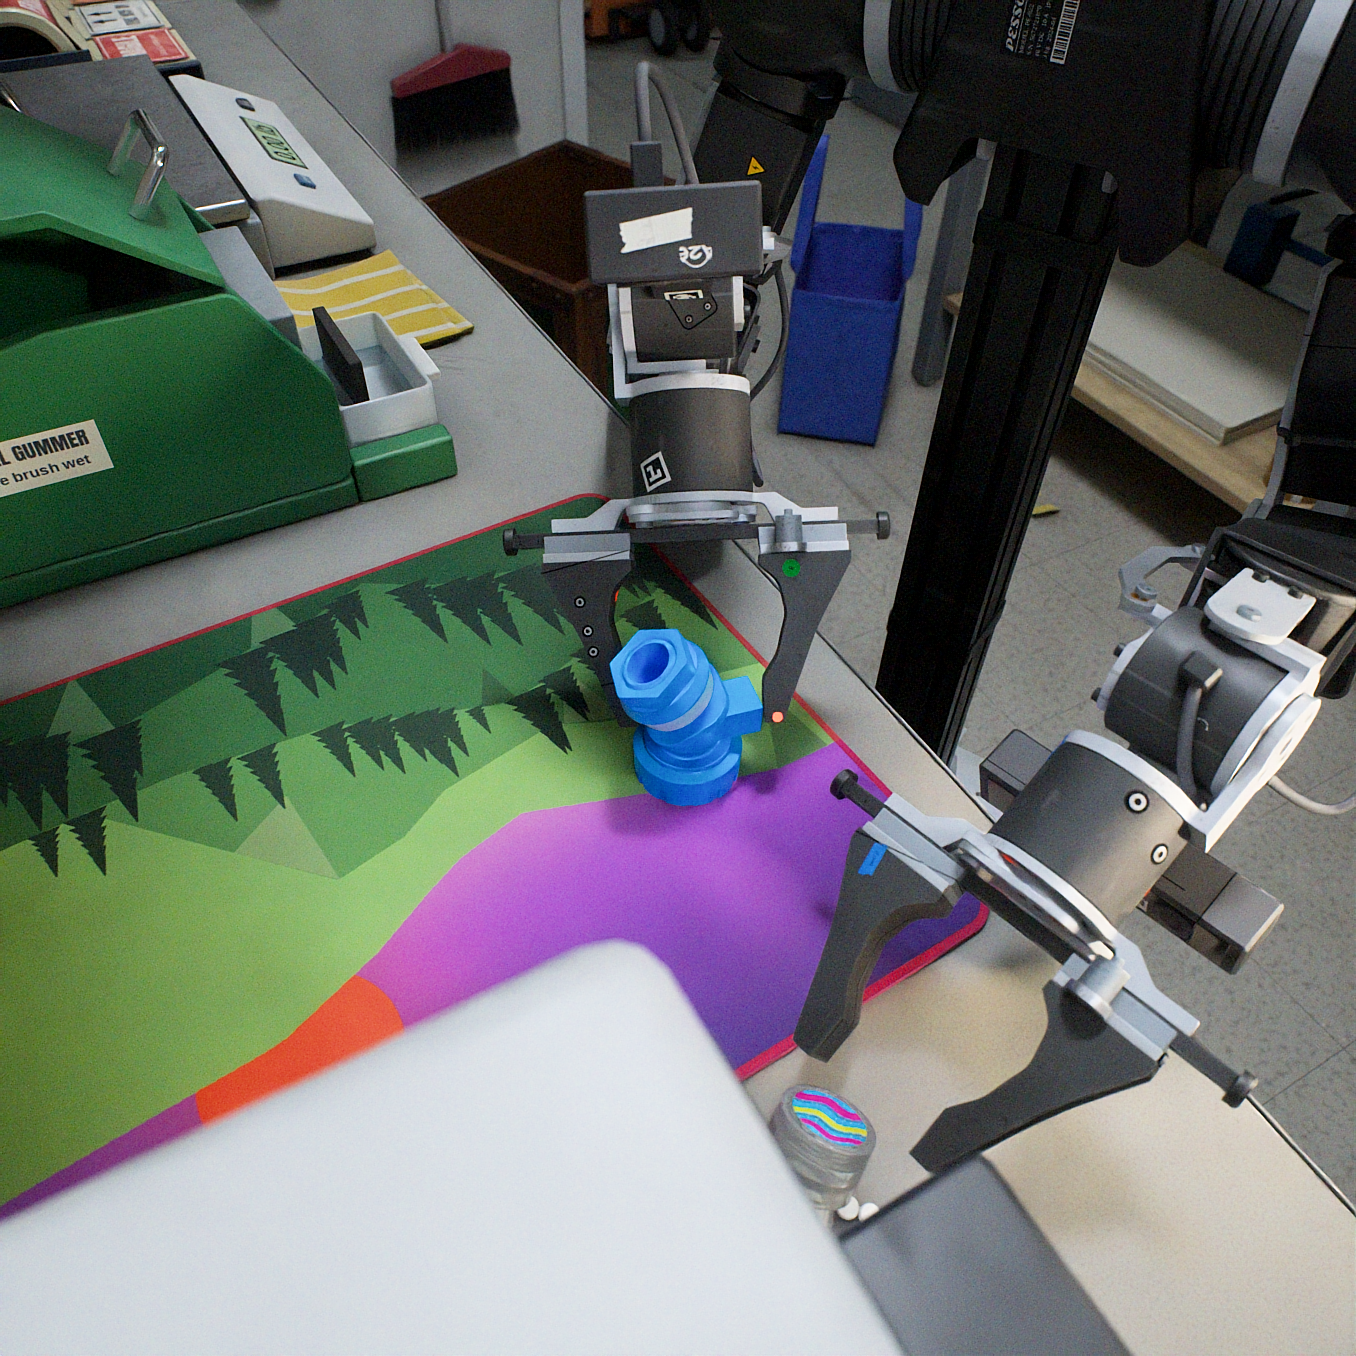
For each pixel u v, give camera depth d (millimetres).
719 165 611
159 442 595
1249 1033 1414
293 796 524
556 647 596
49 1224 146
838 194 3161
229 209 803
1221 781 388
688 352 497
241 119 969
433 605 618
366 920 479
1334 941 1509
